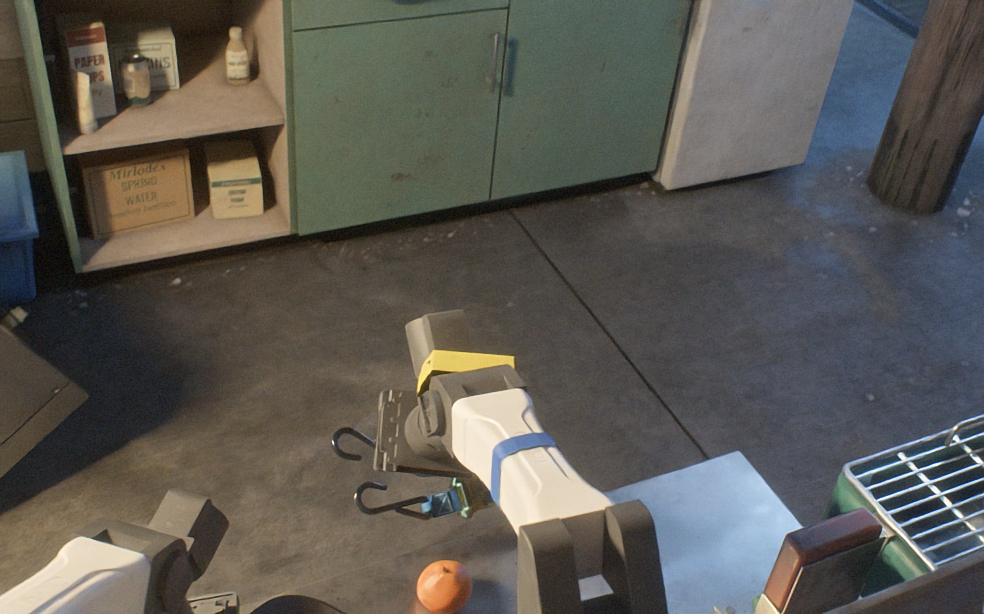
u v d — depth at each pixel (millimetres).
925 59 3300
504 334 2892
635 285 3112
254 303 2900
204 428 2533
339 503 2394
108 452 2450
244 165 2993
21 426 2172
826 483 2572
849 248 3357
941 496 1460
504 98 3013
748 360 2898
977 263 3355
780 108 3437
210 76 2921
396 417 1068
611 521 739
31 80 2876
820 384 2848
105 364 2669
